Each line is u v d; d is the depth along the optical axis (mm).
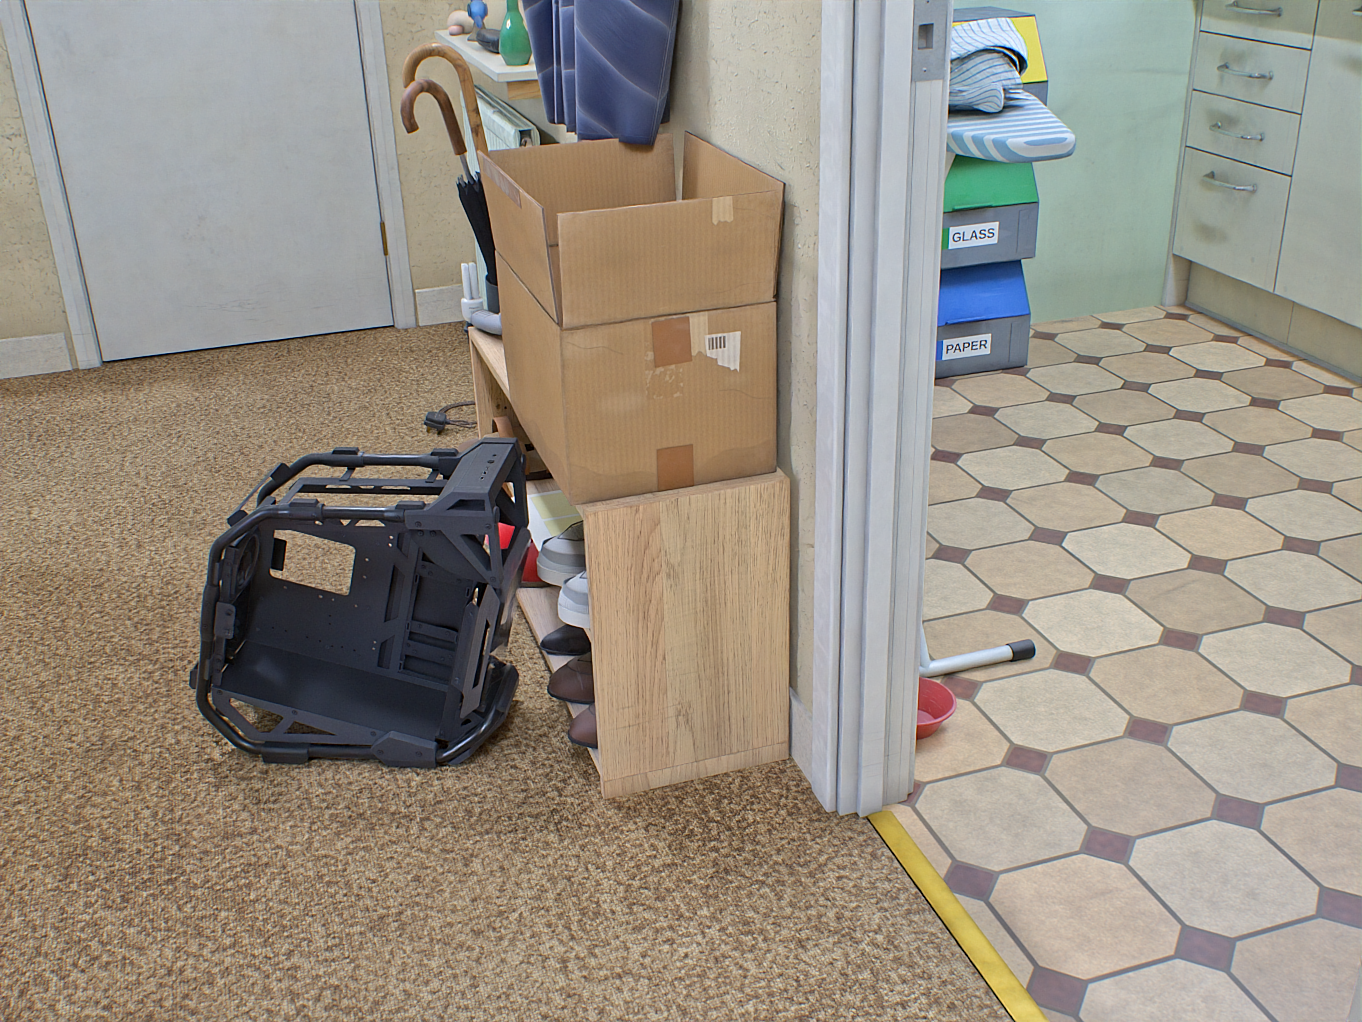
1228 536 2606
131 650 2359
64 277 3551
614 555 1801
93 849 1891
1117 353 3513
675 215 1658
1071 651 2263
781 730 2001
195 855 1873
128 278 3614
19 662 2335
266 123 3567
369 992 1640
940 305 3327
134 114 3464
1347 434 3013
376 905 1774
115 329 3655
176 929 1746
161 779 2029
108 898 1801
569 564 1981
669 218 1657
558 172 1996
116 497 2920
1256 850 1815
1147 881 1769
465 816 1930
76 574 2614
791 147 1690
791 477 1872
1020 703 2134
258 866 1849
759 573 1881
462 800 1962
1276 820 1868
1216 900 1734
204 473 3018
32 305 3567
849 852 1837
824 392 1677
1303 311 3422
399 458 2017
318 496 2893
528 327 1850
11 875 1848
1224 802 1905
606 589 1818
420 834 1898
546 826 1905
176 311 3684
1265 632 2297
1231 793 1922
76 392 3496
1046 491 2805
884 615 1774
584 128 2012
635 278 1680
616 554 1801
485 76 3469
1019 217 3273
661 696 1913
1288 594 2406
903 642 1817
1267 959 1642
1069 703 2130
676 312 1719
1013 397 3268
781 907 1747
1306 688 2146
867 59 1484
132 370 3632
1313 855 1803
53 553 2695
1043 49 3434
